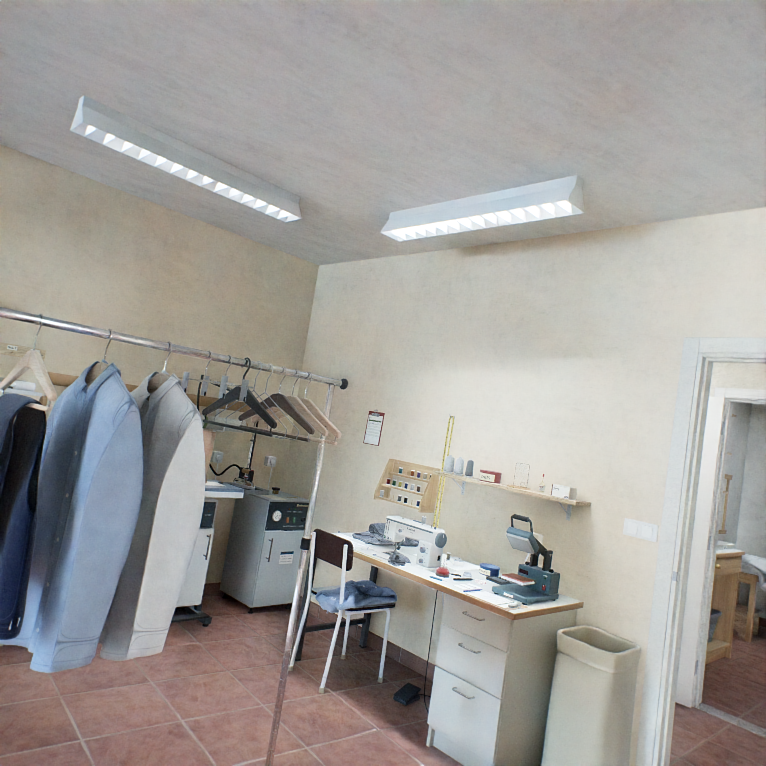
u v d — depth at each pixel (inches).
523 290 148.97
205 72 97.84
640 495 122.04
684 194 114.29
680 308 122.38
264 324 195.49
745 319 114.02
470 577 130.97
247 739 111.05
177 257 174.54
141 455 60.86
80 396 66.98
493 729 108.52
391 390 175.22
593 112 91.89
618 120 93.05
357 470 179.87
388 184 130.27
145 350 169.78
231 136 119.33
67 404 67.90
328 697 131.99
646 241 129.45
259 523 178.87
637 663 113.72
